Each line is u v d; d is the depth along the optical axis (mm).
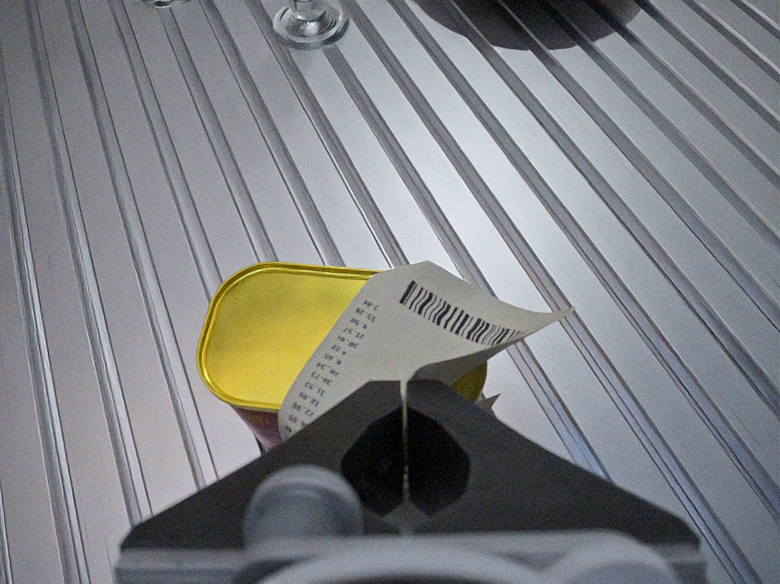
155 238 337
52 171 367
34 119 391
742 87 379
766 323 294
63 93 403
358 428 128
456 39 412
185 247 333
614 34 408
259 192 350
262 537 71
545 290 323
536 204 337
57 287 323
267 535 70
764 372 282
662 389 280
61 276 327
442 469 131
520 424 274
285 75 401
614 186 341
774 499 258
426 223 334
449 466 126
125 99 396
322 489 79
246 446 275
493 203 344
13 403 290
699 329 294
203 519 92
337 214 340
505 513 92
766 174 350
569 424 279
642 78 385
